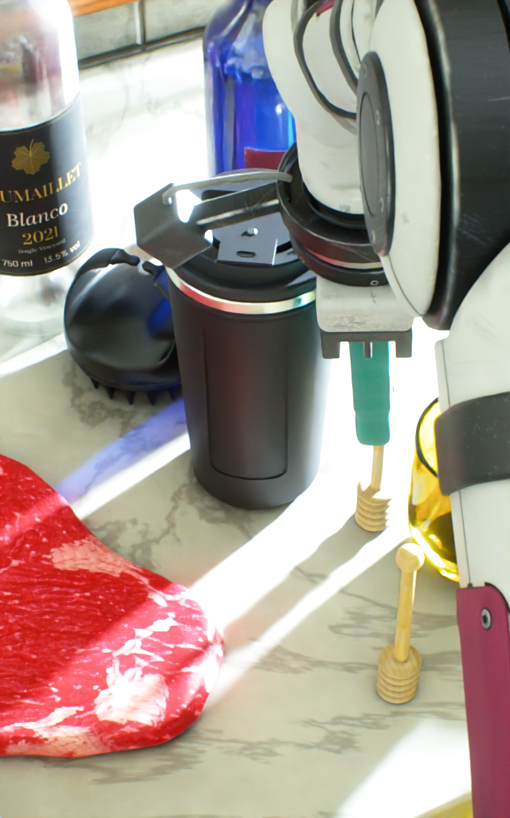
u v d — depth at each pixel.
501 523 0.286
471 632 0.302
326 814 0.738
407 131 0.287
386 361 0.720
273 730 0.770
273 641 0.805
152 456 0.888
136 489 0.872
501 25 0.284
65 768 0.756
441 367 0.314
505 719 0.284
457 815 0.753
